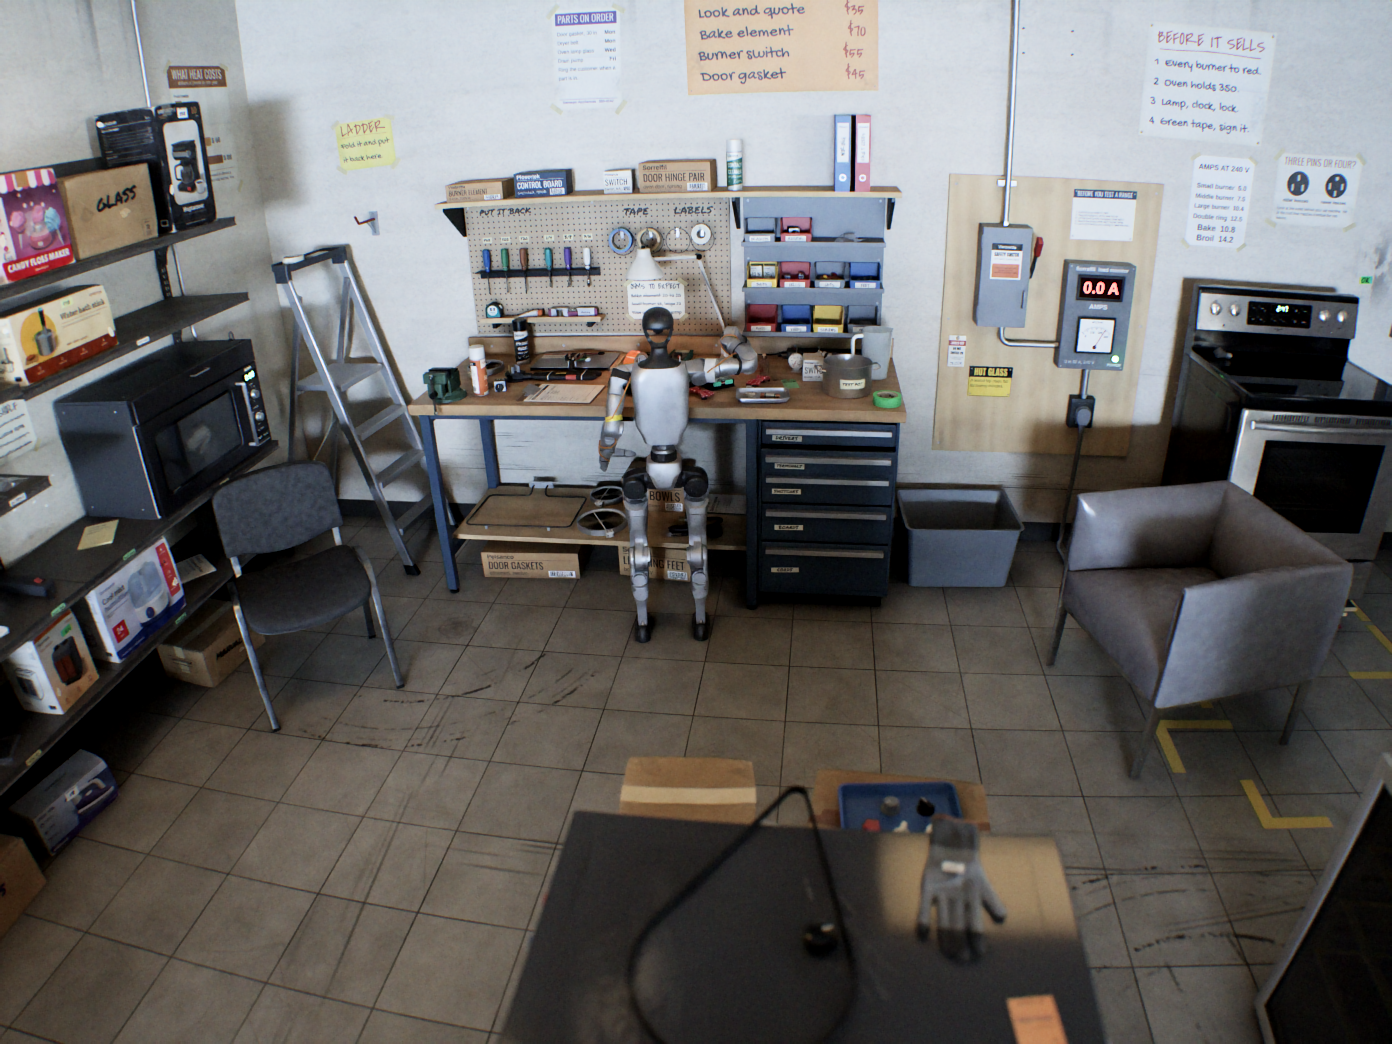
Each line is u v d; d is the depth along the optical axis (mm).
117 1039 1874
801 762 2851
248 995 2030
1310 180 3229
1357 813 1551
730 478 4257
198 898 2318
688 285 3857
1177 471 3531
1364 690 2914
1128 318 3520
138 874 2385
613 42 3468
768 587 3672
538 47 3517
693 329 3941
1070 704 3024
